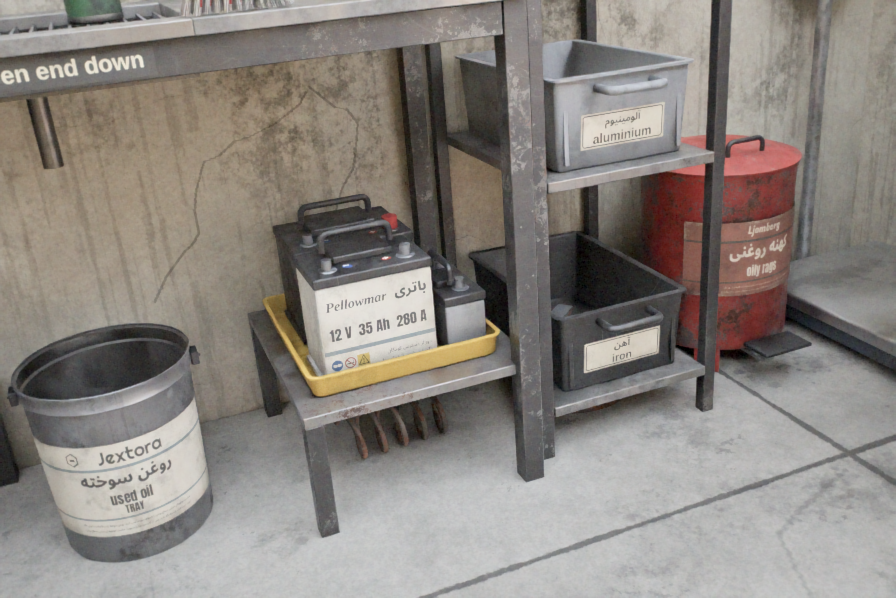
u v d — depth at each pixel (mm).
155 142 1565
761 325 1784
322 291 1336
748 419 1642
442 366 1449
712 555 1309
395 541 1393
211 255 1671
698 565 1291
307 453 1362
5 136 1473
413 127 1685
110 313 1637
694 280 1750
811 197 2078
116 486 1336
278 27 1107
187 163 1598
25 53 1002
